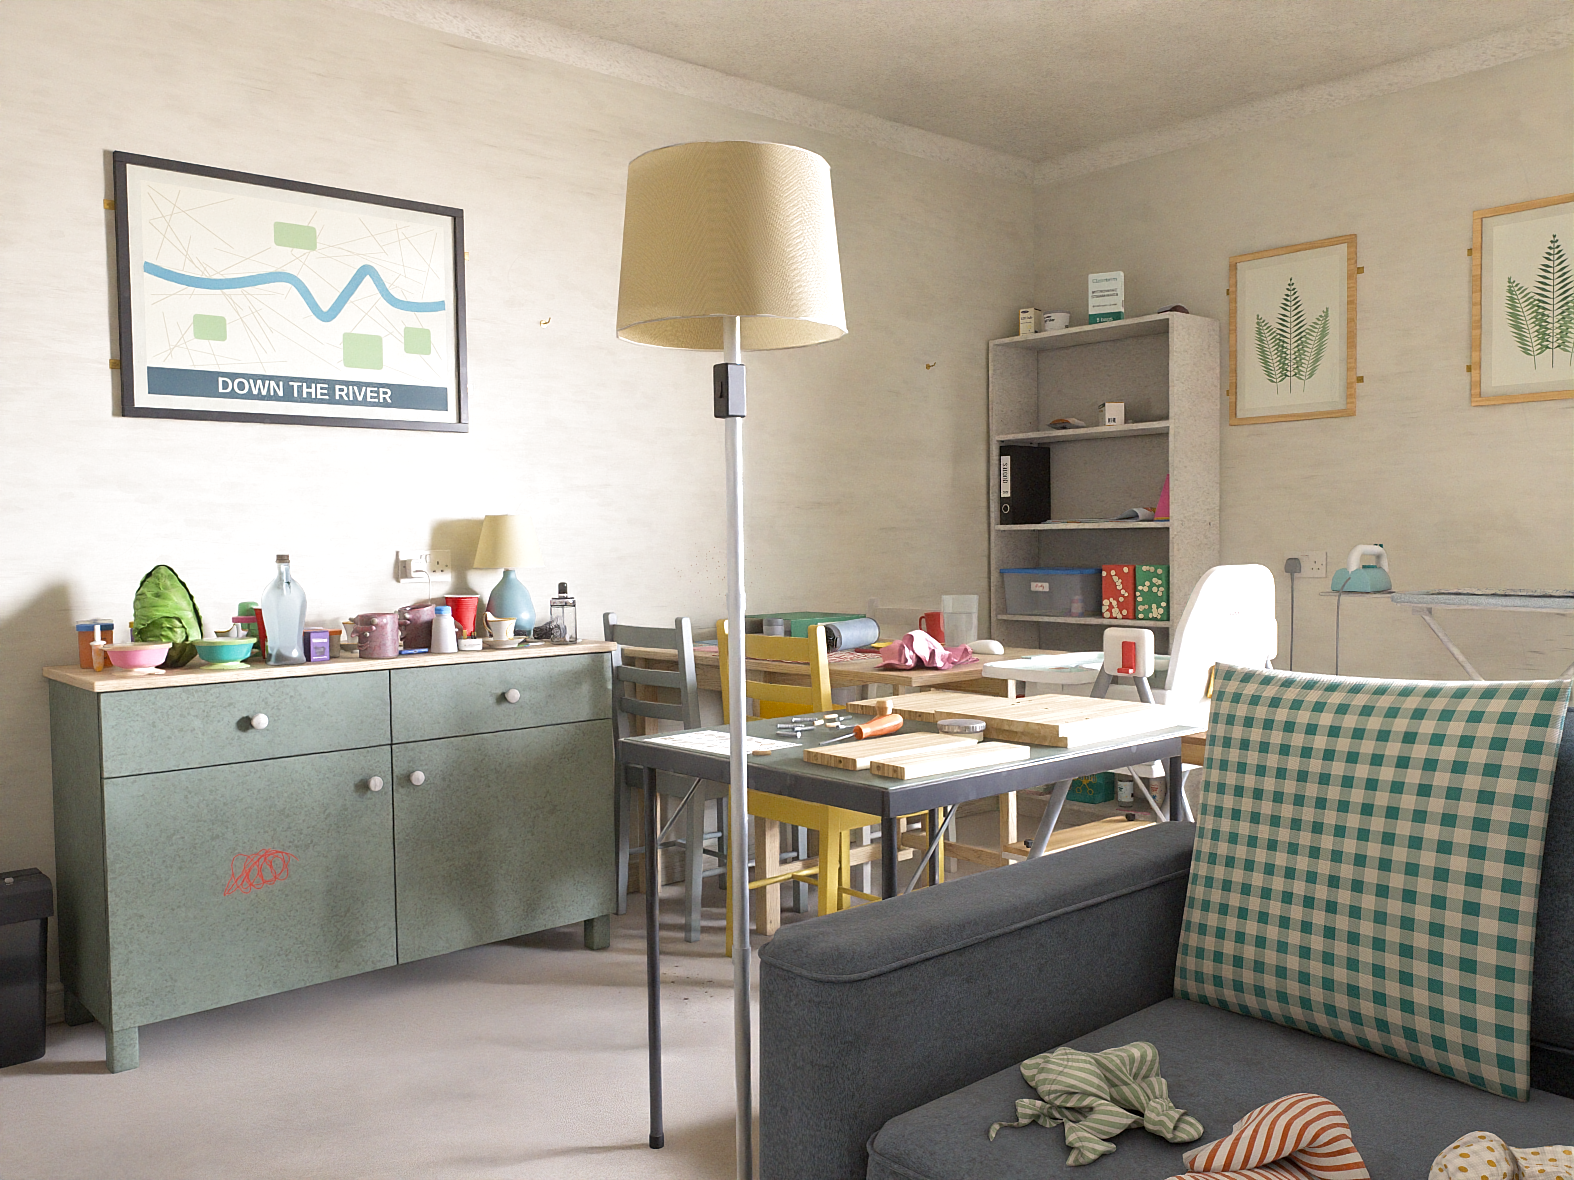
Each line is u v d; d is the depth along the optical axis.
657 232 1.585
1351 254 4.187
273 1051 2.744
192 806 2.700
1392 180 4.102
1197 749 2.058
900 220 4.661
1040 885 1.655
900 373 4.679
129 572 3.016
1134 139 4.749
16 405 2.858
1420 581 4.084
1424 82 4.016
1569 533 3.764
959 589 4.915
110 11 2.962
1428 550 4.063
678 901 3.837
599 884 3.363
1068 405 5.025
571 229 3.770
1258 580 2.844
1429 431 4.047
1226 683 1.761
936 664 3.155
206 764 2.717
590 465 3.830
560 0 3.479
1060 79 4.136
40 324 2.885
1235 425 4.526
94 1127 2.396
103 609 2.981
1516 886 1.413
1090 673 2.876
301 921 2.856
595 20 3.616
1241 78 4.149
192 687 2.695
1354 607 4.246
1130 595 4.582
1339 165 4.227
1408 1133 1.320
